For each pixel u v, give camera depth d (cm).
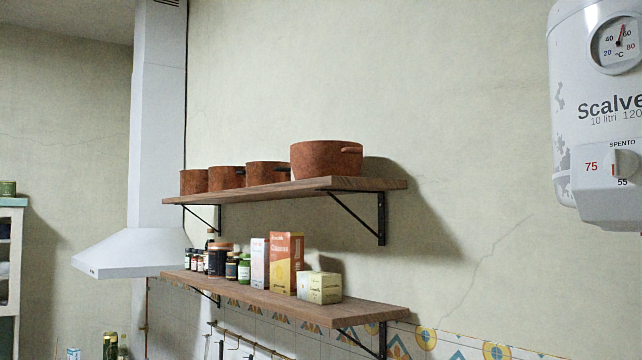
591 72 57.1
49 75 333.4
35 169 324.8
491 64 106.0
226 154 222.5
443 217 115.4
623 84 53.6
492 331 102.8
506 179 101.7
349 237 144.9
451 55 115.4
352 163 126.5
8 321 308.4
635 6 52.9
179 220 263.5
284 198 168.7
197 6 264.1
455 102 113.9
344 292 145.7
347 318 110.4
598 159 54.6
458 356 108.5
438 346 113.5
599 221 56.3
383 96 135.0
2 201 284.2
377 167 135.8
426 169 120.6
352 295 142.5
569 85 60.6
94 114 348.4
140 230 249.2
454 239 112.4
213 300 217.3
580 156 56.4
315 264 159.1
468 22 111.6
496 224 103.3
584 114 57.9
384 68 135.1
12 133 318.5
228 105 223.0
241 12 215.9
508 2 102.9
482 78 107.8
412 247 123.4
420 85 123.5
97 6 296.9
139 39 269.3
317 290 128.3
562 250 91.0
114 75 358.0
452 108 114.5
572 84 60.0
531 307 95.7
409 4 127.9
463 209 110.7
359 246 140.9
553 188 93.0
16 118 320.4
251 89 203.9
